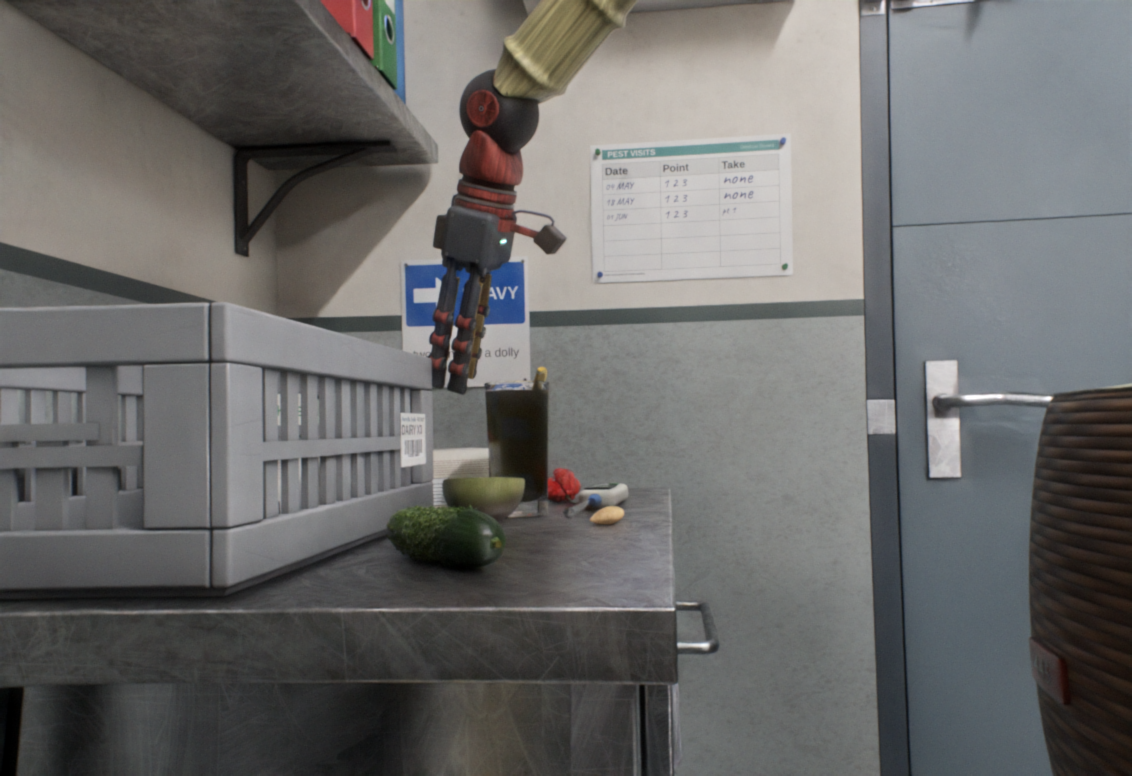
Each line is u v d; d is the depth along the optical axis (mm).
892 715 1222
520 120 845
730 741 1243
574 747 446
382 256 1315
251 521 505
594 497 914
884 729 1222
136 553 486
